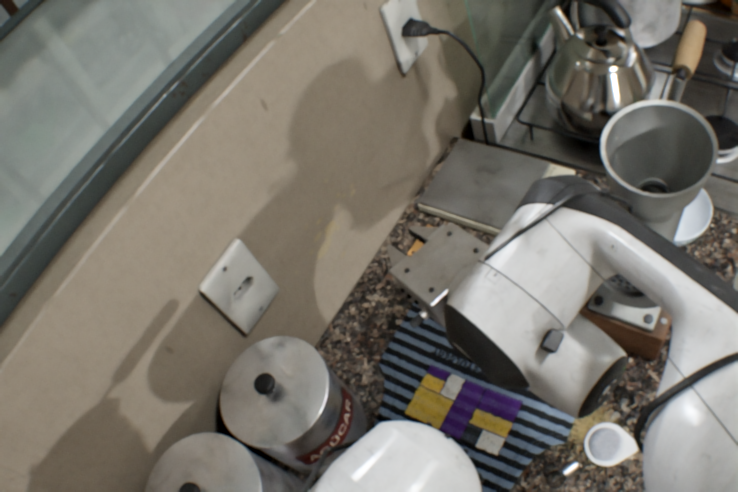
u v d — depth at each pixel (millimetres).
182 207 584
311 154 728
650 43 971
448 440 382
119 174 557
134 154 565
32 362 483
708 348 295
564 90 890
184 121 579
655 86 867
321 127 727
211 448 617
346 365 836
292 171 709
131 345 580
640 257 377
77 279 502
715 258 746
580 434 677
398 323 851
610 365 452
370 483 349
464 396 753
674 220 561
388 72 808
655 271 363
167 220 572
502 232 474
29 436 498
